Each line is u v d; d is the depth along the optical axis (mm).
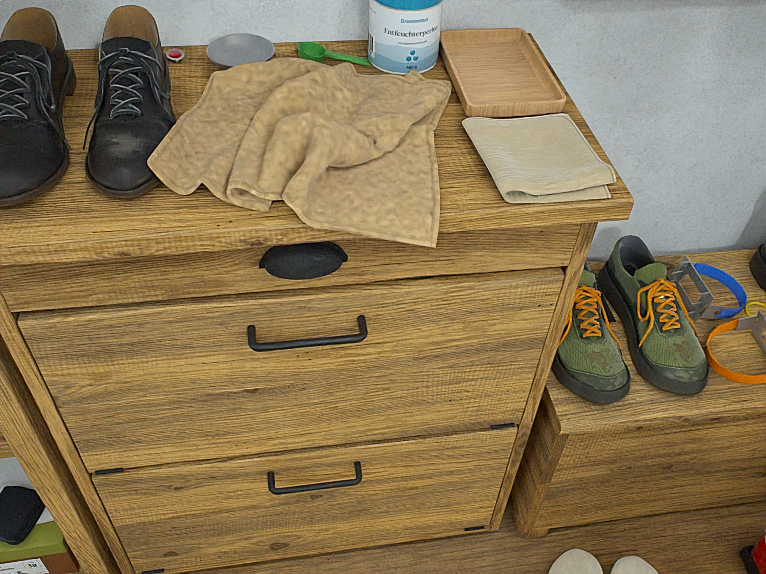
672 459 1336
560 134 885
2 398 946
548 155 859
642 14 1111
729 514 1562
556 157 856
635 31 1129
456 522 1406
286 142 804
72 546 1242
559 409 1176
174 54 991
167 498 1181
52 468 1075
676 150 1313
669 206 1411
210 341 930
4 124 794
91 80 954
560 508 1410
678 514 1557
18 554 1263
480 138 864
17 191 756
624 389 1160
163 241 757
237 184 766
